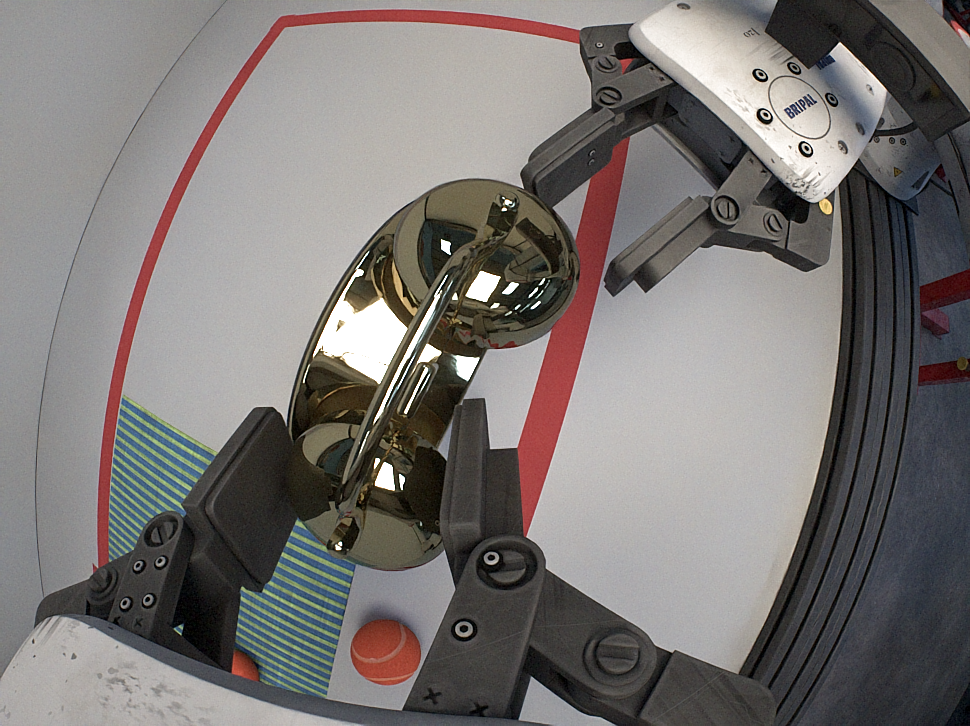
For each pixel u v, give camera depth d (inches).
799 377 12.77
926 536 33.64
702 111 4.64
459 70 15.32
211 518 2.59
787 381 12.80
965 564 30.83
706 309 13.36
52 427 14.91
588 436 13.14
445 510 2.54
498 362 13.63
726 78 3.99
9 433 12.54
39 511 14.39
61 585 13.67
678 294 13.50
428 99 15.19
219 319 14.60
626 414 13.14
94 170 15.44
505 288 3.20
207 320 14.64
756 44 3.77
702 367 13.13
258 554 3.06
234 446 3.18
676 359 13.23
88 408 14.76
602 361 13.40
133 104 16.13
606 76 4.88
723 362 13.09
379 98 15.39
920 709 25.83
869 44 2.29
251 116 15.94
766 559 11.99
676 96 5.01
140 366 14.70
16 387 13.06
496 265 3.22
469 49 15.48
